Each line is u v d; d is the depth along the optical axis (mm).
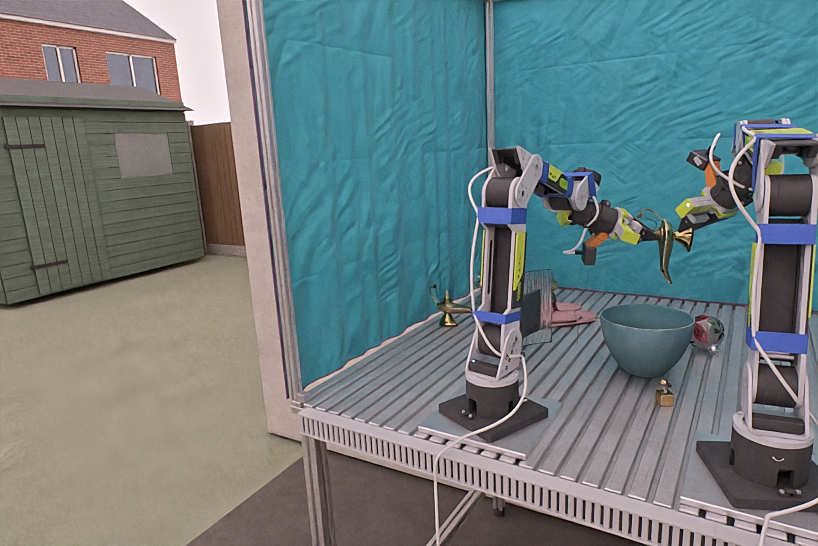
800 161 1410
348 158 1224
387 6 1299
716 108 1480
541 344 1354
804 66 1363
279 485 2380
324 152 1151
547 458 867
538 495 815
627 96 1591
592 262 1201
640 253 1668
